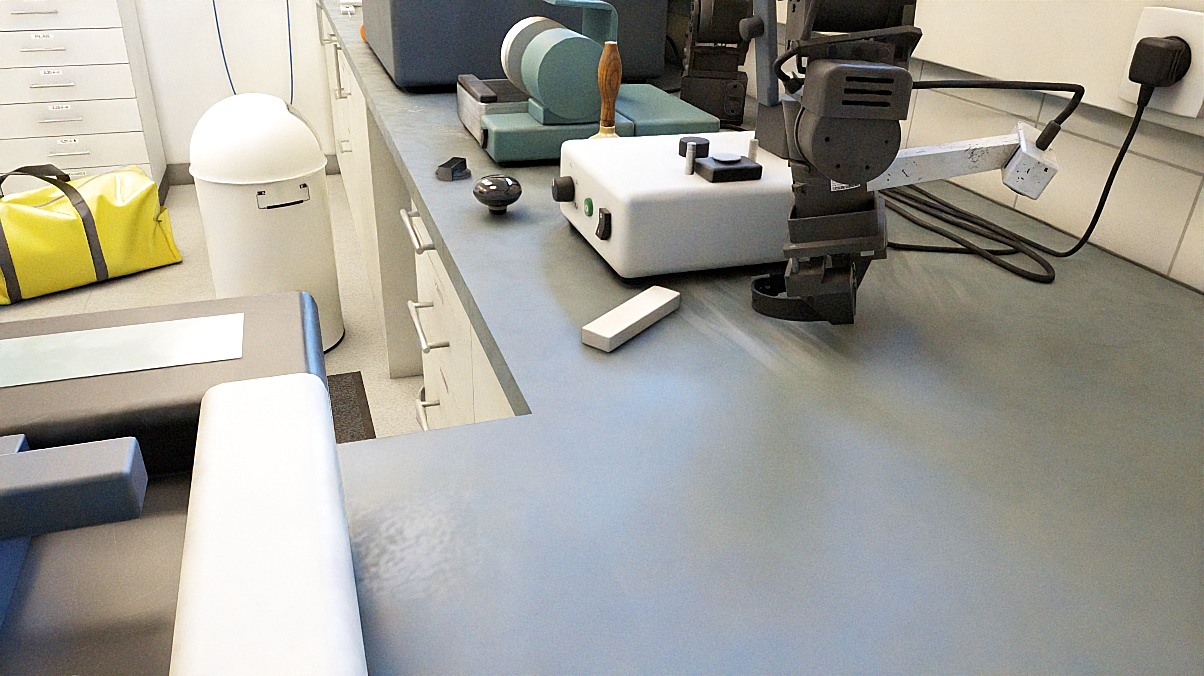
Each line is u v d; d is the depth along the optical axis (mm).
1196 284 746
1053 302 709
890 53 541
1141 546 431
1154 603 394
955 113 1003
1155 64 676
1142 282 759
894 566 412
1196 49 667
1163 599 396
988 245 829
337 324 2443
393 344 2254
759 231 714
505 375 590
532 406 532
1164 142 757
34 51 2950
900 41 561
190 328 333
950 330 653
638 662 354
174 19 3453
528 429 509
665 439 505
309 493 229
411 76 1342
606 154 757
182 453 291
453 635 364
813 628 375
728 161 696
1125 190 802
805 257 600
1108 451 509
